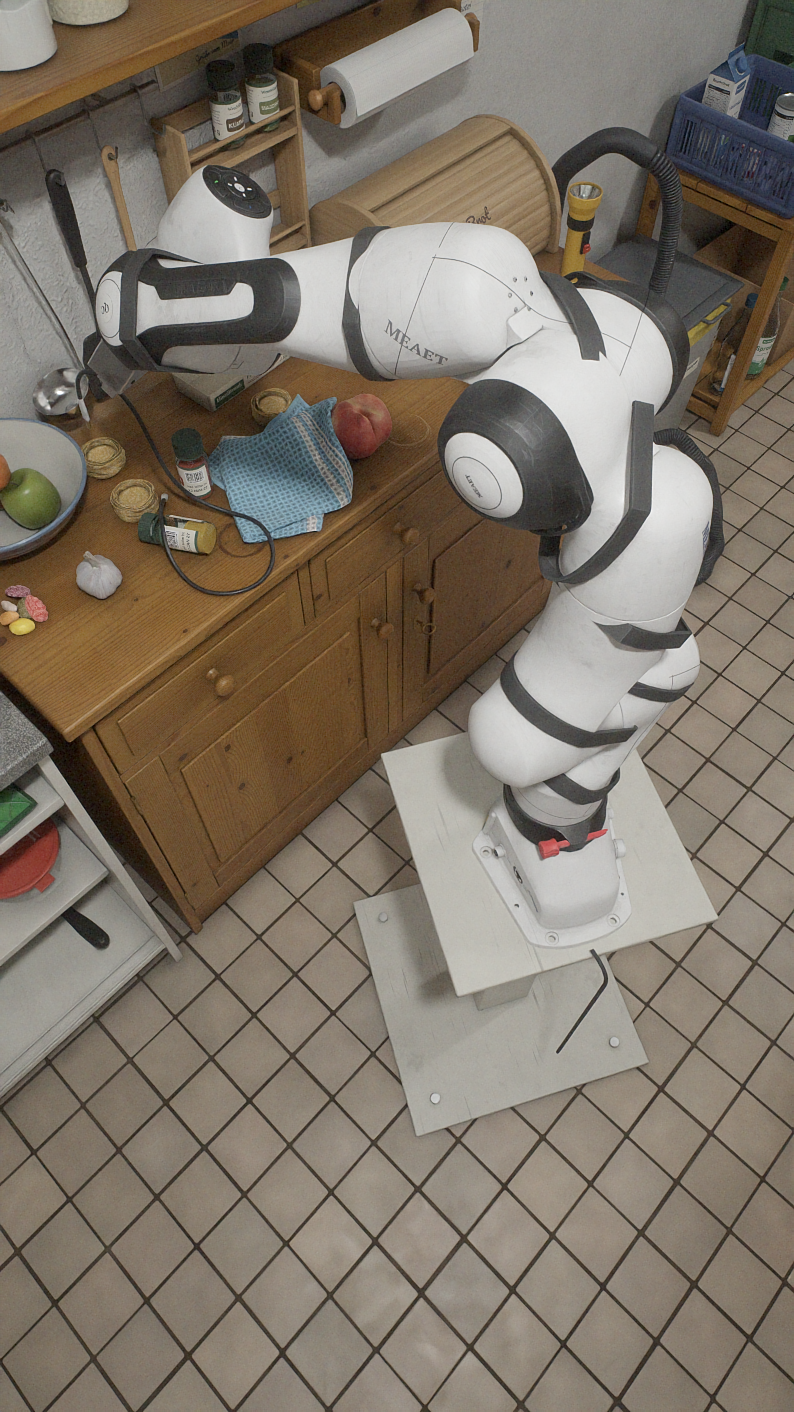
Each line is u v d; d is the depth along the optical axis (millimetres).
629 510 635
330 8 1340
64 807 1270
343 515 1287
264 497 1285
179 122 1261
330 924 1853
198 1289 1523
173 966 1808
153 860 1515
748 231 2767
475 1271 1536
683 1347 1480
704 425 2633
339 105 1303
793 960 1812
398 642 1727
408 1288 1523
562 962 1105
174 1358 1473
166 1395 1448
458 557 1701
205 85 1266
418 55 1347
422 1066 1697
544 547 739
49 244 1236
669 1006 1765
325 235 1472
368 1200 1592
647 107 2110
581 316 635
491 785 1232
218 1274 1535
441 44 1367
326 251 703
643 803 1217
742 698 2138
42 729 1432
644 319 653
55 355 1344
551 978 1782
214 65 1230
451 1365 1467
